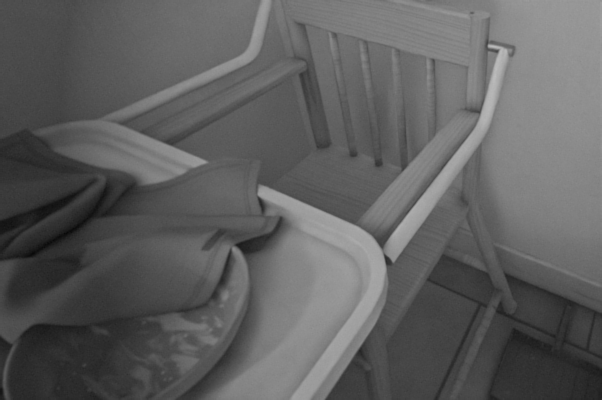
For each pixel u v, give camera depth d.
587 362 0.958
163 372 0.269
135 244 0.291
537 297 1.136
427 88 0.602
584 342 1.042
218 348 0.248
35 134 0.435
